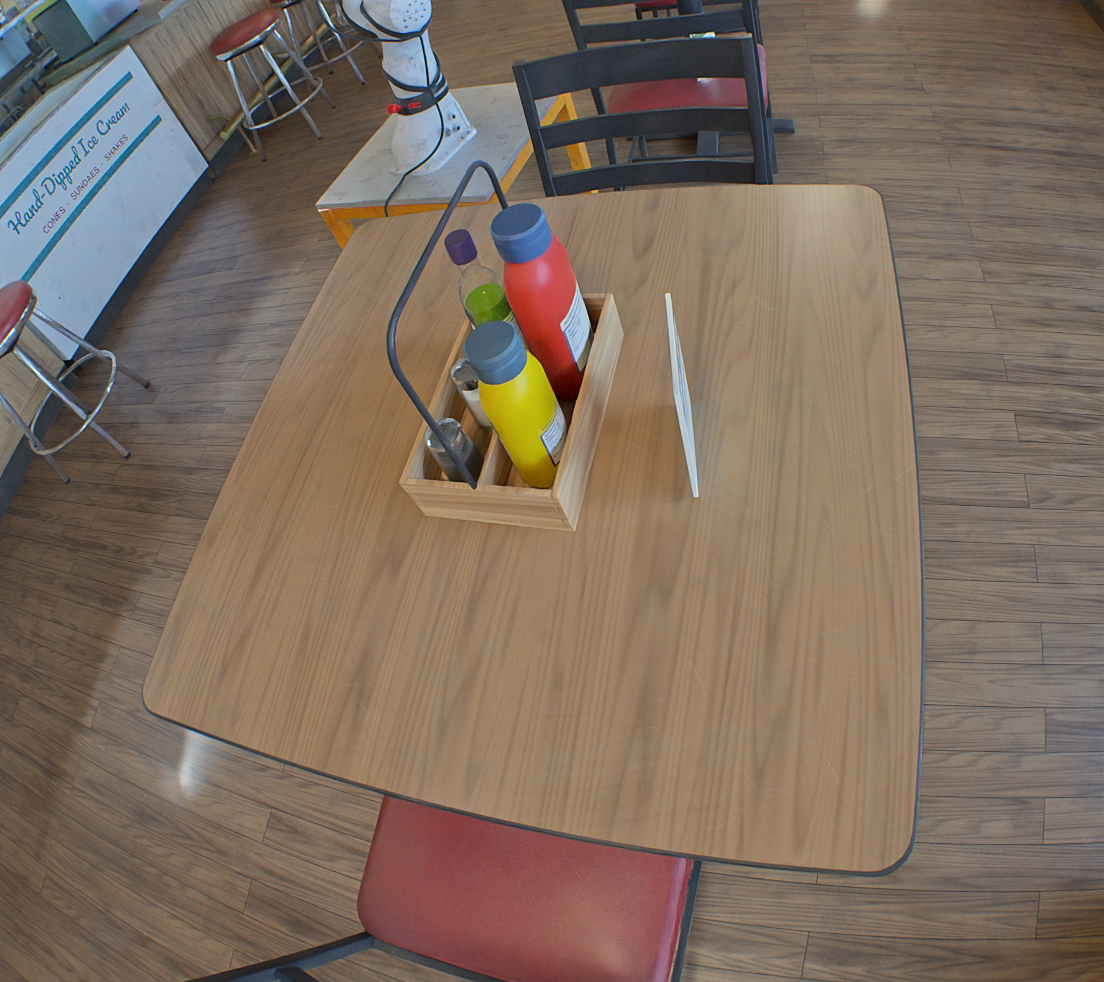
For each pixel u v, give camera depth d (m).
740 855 0.447
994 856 0.930
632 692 0.537
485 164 0.569
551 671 0.564
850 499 0.571
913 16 2.369
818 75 2.234
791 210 0.781
